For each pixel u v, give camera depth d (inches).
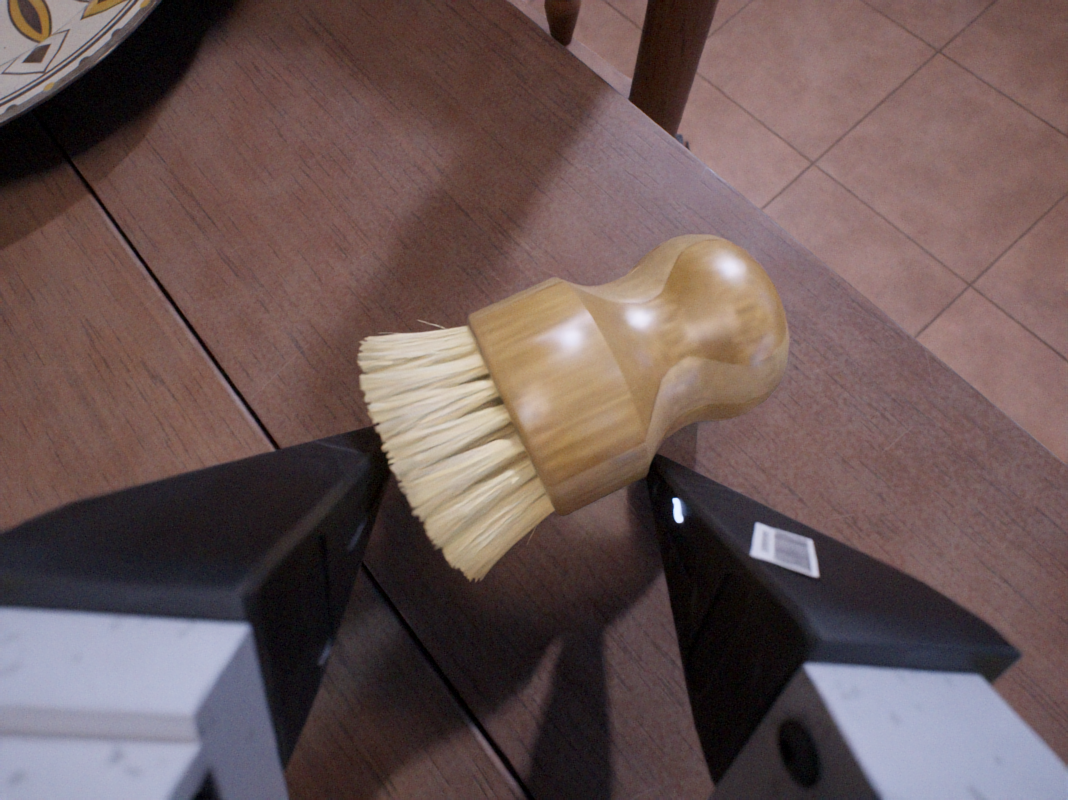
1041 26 37.57
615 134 5.82
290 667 2.03
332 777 4.63
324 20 6.65
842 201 36.10
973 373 32.59
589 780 4.40
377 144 6.12
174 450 5.51
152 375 5.74
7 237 6.40
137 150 6.48
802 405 4.93
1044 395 31.86
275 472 2.50
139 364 5.79
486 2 6.44
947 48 37.96
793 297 5.18
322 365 5.54
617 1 42.05
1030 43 37.36
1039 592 4.37
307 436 5.38
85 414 5.72
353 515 2.80
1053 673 4.23
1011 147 35.73
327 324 5.65
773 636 2.06
